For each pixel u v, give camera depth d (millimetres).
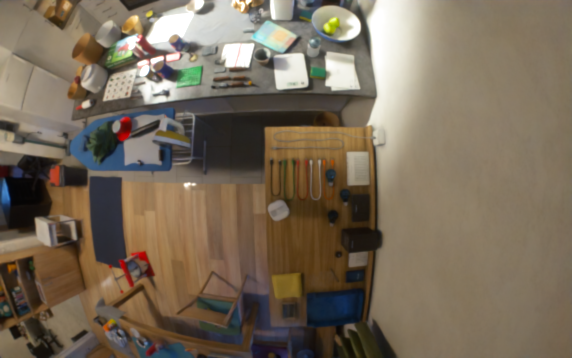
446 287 447
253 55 1030
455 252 446
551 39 119
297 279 1039
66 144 1858
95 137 850
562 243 124
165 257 1776
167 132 833
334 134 1140
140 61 1001
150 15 982
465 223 424
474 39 335
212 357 946
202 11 1061
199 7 999
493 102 322
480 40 315
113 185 1821
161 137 787
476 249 365
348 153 1095
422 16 525
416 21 568
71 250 1599
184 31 1043
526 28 169
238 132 1902
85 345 1248
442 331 394
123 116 1011
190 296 1742
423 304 537
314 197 1107
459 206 457
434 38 498
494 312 240
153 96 1004
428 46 540
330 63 1024
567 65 102
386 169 962
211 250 1798
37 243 1156
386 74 893
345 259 1078
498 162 322
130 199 1822
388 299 806
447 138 516
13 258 629
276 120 1917
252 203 1847
